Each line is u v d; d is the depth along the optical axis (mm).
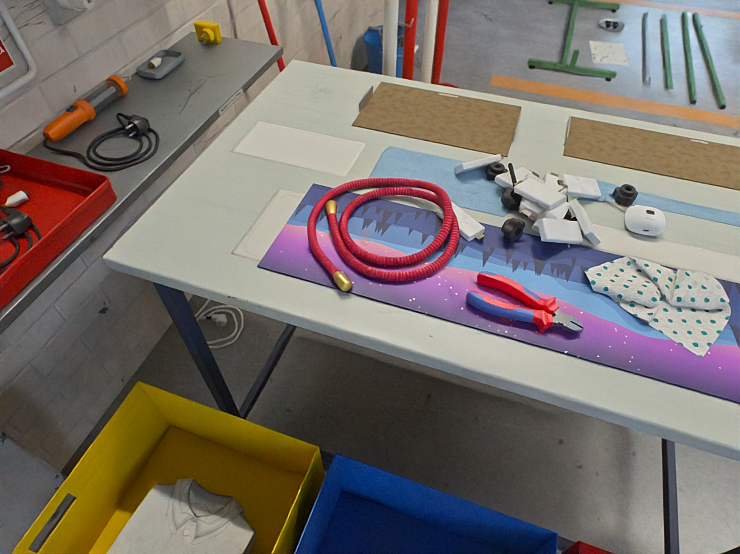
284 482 988
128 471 959
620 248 779
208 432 1002
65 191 959
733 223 816
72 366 1336
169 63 1300
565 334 670
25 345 1175
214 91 1213
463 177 896
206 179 894
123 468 941
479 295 686
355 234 796
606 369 638
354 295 718
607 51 3080
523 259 760
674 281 717
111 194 928
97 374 1438
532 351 656
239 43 1385
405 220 817
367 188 877
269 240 791
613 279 717
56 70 1067
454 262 756
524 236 793
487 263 754
